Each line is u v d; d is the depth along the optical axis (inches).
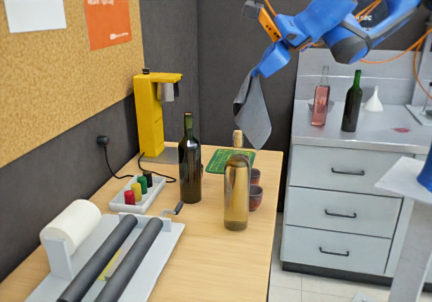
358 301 75.12
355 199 70.57
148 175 47.99
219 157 58.04
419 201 47.55
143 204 44.95
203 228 40.50
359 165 67.58
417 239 54.10
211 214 43.07
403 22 38.31
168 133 75.34
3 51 31.03
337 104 86.62
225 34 89.10
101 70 46.82
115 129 52.52
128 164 55.86
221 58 91.70
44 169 38.19
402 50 82.01
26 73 33.95
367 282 80.21
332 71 86.84
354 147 65.58
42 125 36.78
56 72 38.17
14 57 32.31
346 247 75.45
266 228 40.54
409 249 55.42
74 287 28.96
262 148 99.33
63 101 39.74
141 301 30.02
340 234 74.50
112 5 47.95
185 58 82.34
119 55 51.17
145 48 60.36
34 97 35.29
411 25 79.59
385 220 70.99
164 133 72.94
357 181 68.96
